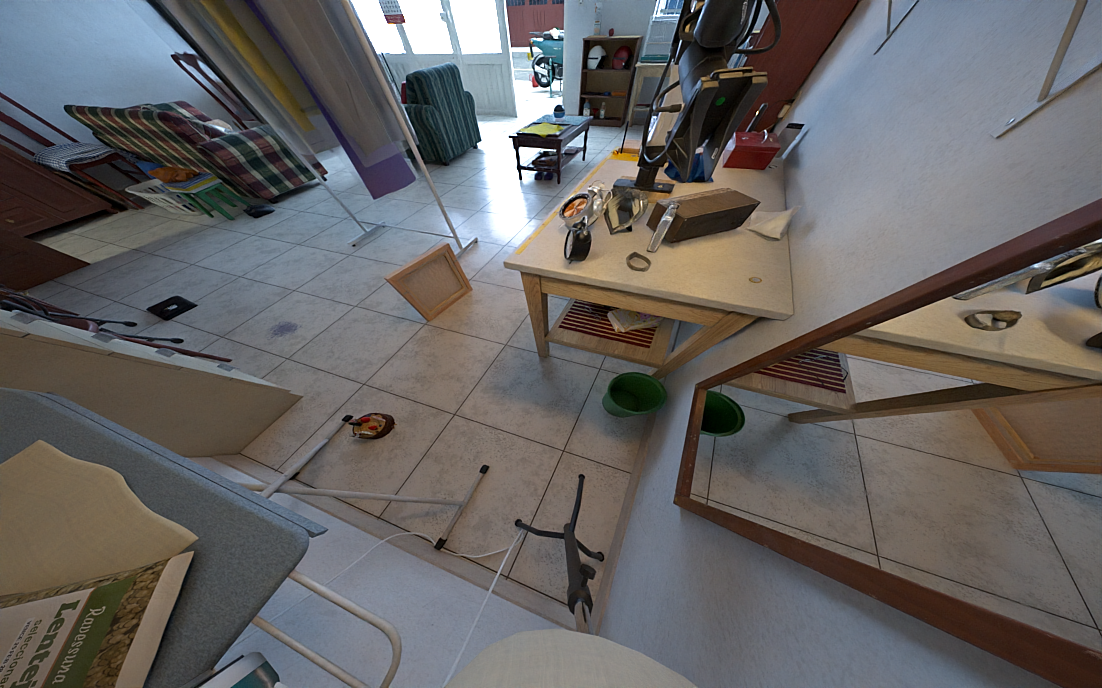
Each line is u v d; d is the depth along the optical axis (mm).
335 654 459
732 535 426
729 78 306
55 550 279
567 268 629
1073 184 234
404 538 898
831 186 600
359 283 1784
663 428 938
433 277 1404
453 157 2970
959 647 187
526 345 1422
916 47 529
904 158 432
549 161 2519
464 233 2125
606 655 200
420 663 494
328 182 2829
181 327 1585
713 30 304
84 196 2344
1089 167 230
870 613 237
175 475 321
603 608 746
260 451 1124
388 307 1634
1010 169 285
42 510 302
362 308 1635
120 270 1962
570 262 635
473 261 1894
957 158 346
